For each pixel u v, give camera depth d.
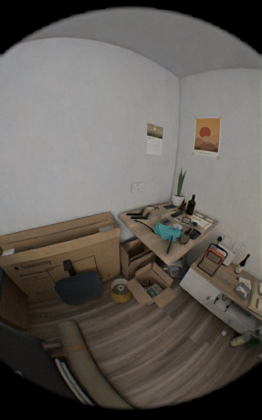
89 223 0.910
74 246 0.722
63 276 0.775
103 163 0.813
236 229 0.779
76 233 0.870
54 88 0.376
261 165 0.489
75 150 0.664
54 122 0.504
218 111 0.635
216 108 0.635
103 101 0.598
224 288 0.579
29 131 0.435
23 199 0.570
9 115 0.291
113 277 1.150
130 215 0.977
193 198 0.978
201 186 1.043
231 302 0.556
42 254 0.597
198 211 1.127
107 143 0.764
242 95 0.356
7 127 0.323
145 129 0.874
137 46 0.334
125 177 0.965
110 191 0.939
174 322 0.675
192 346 0.412
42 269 0.643
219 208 0.914
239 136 0.577
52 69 0.271
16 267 0.506
